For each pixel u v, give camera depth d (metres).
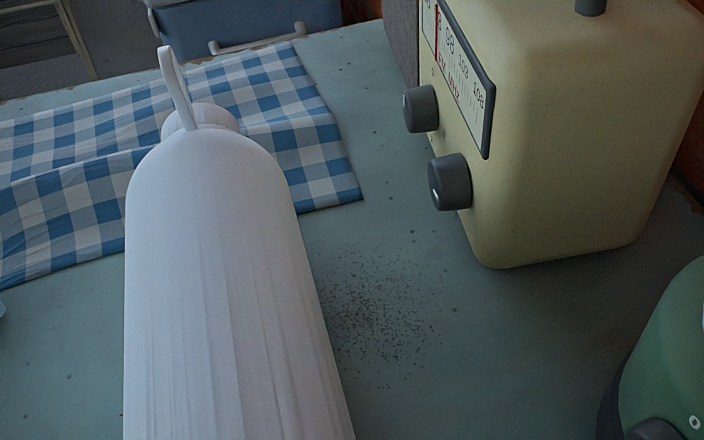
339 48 0.475
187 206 0.251
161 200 0.258
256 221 0.252
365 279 0.319
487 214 0.272
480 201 0.272
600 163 0.250
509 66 0.217
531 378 0.273
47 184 0.364
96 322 0.318
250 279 0.226
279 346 0.209
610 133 0.238
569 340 0.284
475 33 0.238
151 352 0.211
